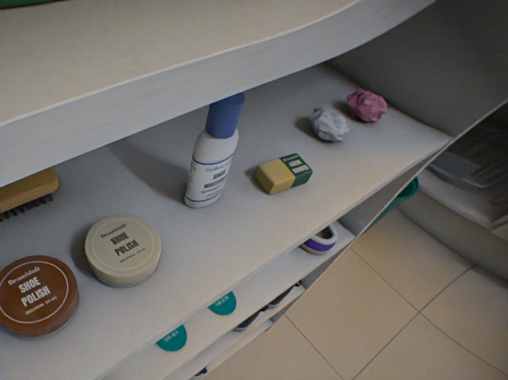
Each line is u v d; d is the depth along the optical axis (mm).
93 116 89
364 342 1184
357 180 429
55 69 87
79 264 333
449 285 1342
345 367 1132
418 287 1323
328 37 126
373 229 1458
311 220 387
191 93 105
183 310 317
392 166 450
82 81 85
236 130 318
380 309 1258
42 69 87
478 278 1369
